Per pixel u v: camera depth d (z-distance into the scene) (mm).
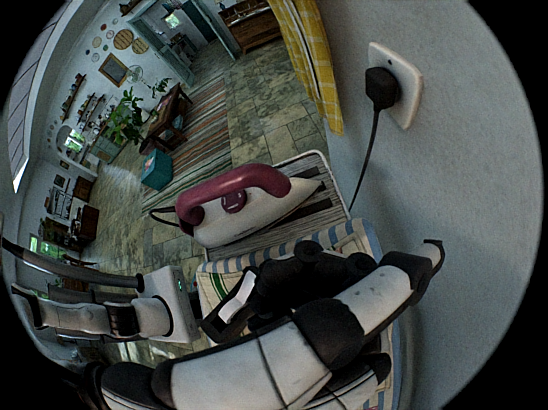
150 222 1881
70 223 2670
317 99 344
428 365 91
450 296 101
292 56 346
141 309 381
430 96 89
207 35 4337
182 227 297
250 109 1855
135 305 380
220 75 2614
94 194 4055
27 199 1502
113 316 272
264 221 310
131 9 1115
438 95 78
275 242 323
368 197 428
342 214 293
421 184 161
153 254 1669
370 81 136
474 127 52
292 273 96
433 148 116
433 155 120
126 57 2037
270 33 2310
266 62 2210
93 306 233
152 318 387
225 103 2112
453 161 91
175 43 3285
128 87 2679
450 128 81
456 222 100
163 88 2059
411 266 53
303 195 302
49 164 2731
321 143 1345
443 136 94
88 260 2852
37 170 2084
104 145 3250
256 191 289
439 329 106
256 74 2148
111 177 3395
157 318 398
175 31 3753
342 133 332
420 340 160
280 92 1778
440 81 67
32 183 1811
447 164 101
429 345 119
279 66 2029
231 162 1635
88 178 4446
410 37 66
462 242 90
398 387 93
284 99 1706
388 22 76
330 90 259
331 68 217
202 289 322
